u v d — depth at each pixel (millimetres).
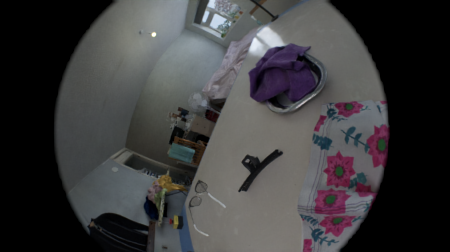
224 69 1983
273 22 321
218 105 2652
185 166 2730
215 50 2494
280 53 145
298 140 128
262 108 235
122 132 1690
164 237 654
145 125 2170
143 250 299
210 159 400
